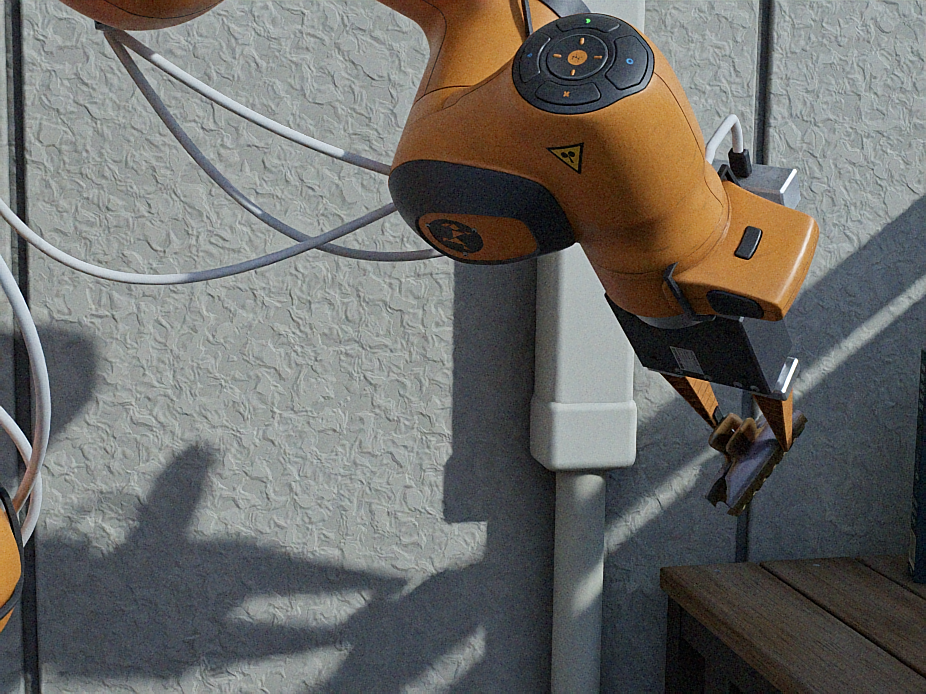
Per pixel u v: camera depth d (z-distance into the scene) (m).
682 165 0.709
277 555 1.105
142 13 0.667
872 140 1.170
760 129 1.154
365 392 1.103
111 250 1.044
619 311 0.861
